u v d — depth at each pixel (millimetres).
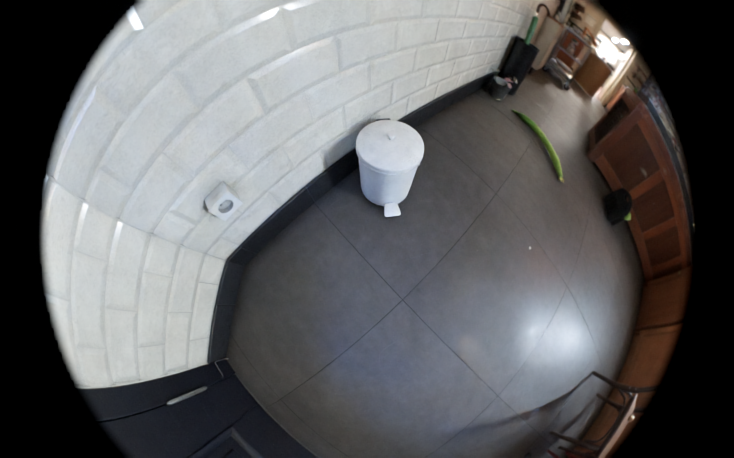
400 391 554
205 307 483
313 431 502
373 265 676
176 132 206
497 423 473
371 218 721
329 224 718
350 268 675
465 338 598
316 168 608
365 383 565
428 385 556
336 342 607
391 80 500
